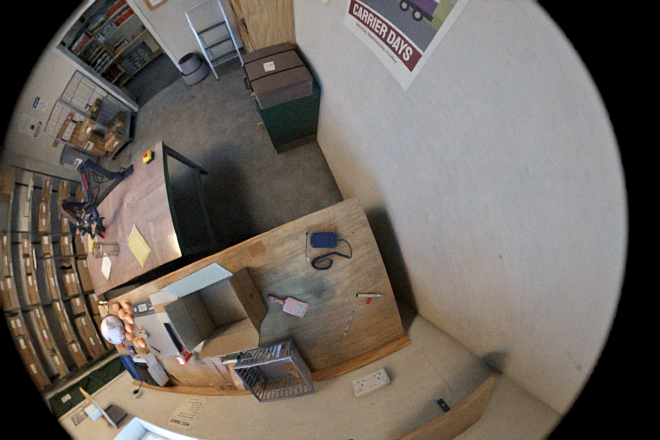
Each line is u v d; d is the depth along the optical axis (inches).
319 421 16.42
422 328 28.44
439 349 20.82
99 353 35.94
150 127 66.20
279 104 38.15
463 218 15.32
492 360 11.06
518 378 5.50
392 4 7.39
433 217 20.87
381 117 22.55
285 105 39.39
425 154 17.74
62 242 35.80
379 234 43.75
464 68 7.08
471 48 5.16
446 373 15.47
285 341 28.18
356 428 13.38
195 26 40.27
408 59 11.70
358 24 13.42
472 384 10.76
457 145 12.53
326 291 29.19
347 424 14.57
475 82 7.02
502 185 9.08
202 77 65.63
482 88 6.77
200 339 22.75
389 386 18.97
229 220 64.83
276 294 29.11
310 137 61.90
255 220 64.91
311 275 29.27
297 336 28.85
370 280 29.30
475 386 10.13
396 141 22.14
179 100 66.78
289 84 31.16
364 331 28.96
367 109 24.81
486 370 11.02
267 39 29.82
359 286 29.25
